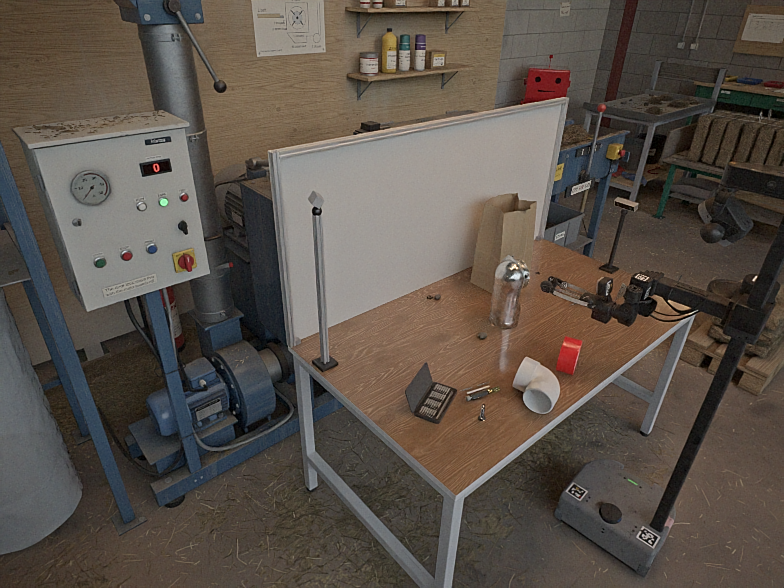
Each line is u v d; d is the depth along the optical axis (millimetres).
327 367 1621
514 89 6428
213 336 2115
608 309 1563
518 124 2062
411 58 3314
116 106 2336
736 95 5756
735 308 1346
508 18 5866
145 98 2401
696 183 4749
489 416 1471
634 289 1500
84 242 1402
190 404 2009
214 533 1914
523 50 6249
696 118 6681
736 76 6150
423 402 1494
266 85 2756
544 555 1872
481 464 1324
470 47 3612
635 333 1843
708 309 1444
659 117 4360
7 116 2097
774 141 3895
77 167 1321
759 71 6035
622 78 7210
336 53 2952
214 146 2703
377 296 1927
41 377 2623
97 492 2052
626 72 7145
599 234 4313
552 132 2237
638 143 5198
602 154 3120
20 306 2405
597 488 1933
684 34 6464
